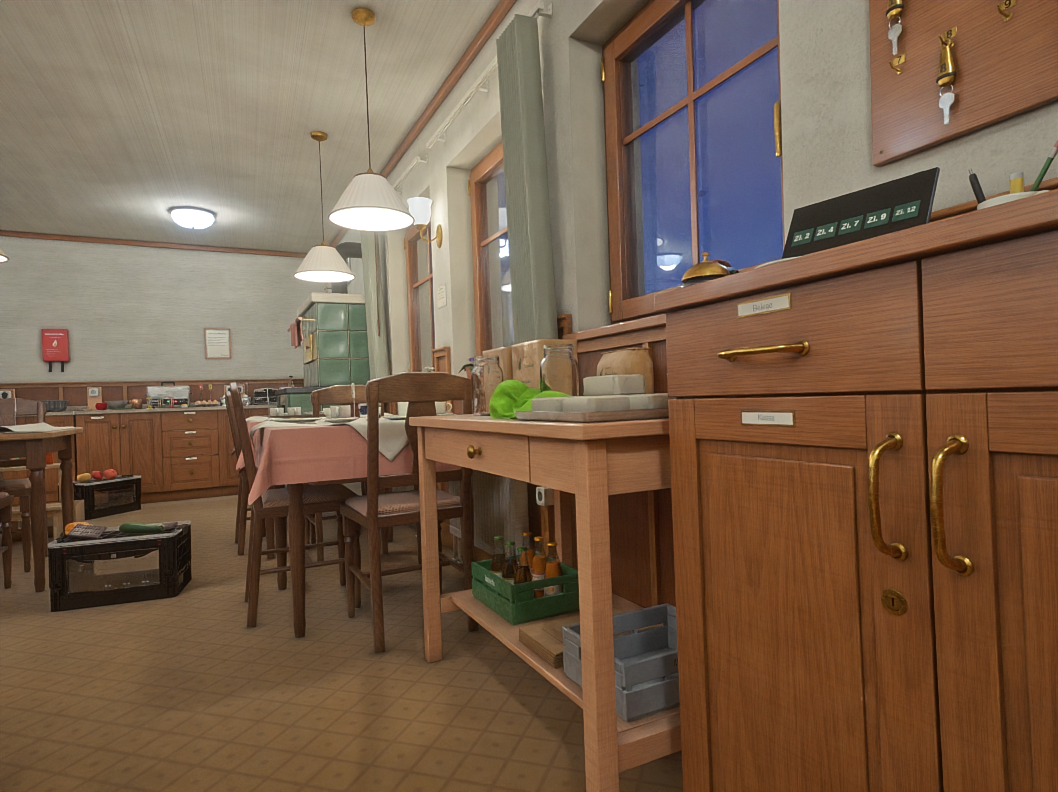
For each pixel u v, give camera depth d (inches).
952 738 26.86
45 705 71.20
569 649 54.28
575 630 55.45
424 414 84.36
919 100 44.26
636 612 58.44
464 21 108.94
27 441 114.93
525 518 98.80
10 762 60.02
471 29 111.32
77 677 78.22
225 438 230.94
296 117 142.85
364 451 89.06
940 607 27.05
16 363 225.91
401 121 146.38
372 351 179.65
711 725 40.33
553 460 48.01
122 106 135.88
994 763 25.48
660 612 59.69
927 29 43.71
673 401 42.09
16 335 226.04
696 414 40.12
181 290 249.06
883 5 46.43
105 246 238.19
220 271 255.35
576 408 47.06
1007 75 39.54
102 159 163.82
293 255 266.67
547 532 95.60
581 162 87.84
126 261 241.07
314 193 193.97
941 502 25.26
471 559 88.15
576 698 51.53
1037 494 23.88
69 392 232.35
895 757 29.13
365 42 106.36
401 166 163.81
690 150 74.02
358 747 59.54
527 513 98.97
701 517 40.42
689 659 41.54
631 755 44.75
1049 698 23.83
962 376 25.94
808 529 32.97
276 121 144.57
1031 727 24.39
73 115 139.53
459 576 115.16
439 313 140.46
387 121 146.16
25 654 86.55
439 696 68.98
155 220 216.98
